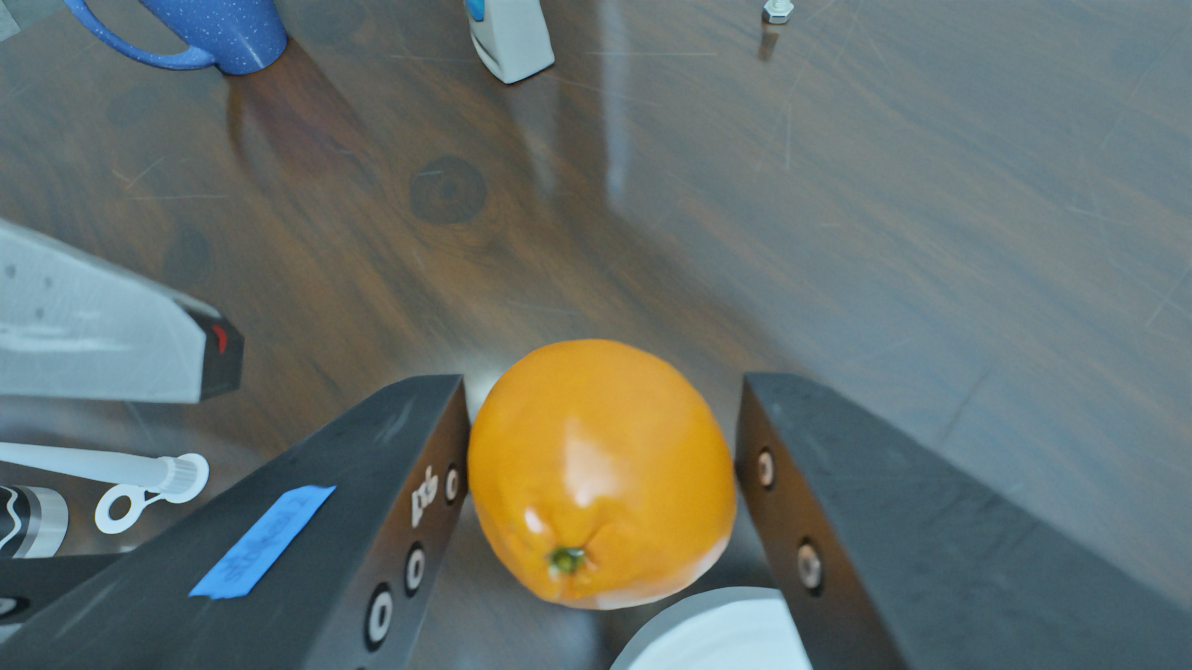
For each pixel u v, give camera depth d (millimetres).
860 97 347
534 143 352
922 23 368
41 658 52
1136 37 349
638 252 314
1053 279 288
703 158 337
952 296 289
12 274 67
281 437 286
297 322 312
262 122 377
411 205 339
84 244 347
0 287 67
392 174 350
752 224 316
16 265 68
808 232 311
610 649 236
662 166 337
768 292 298
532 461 90
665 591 96
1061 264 291
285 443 284
